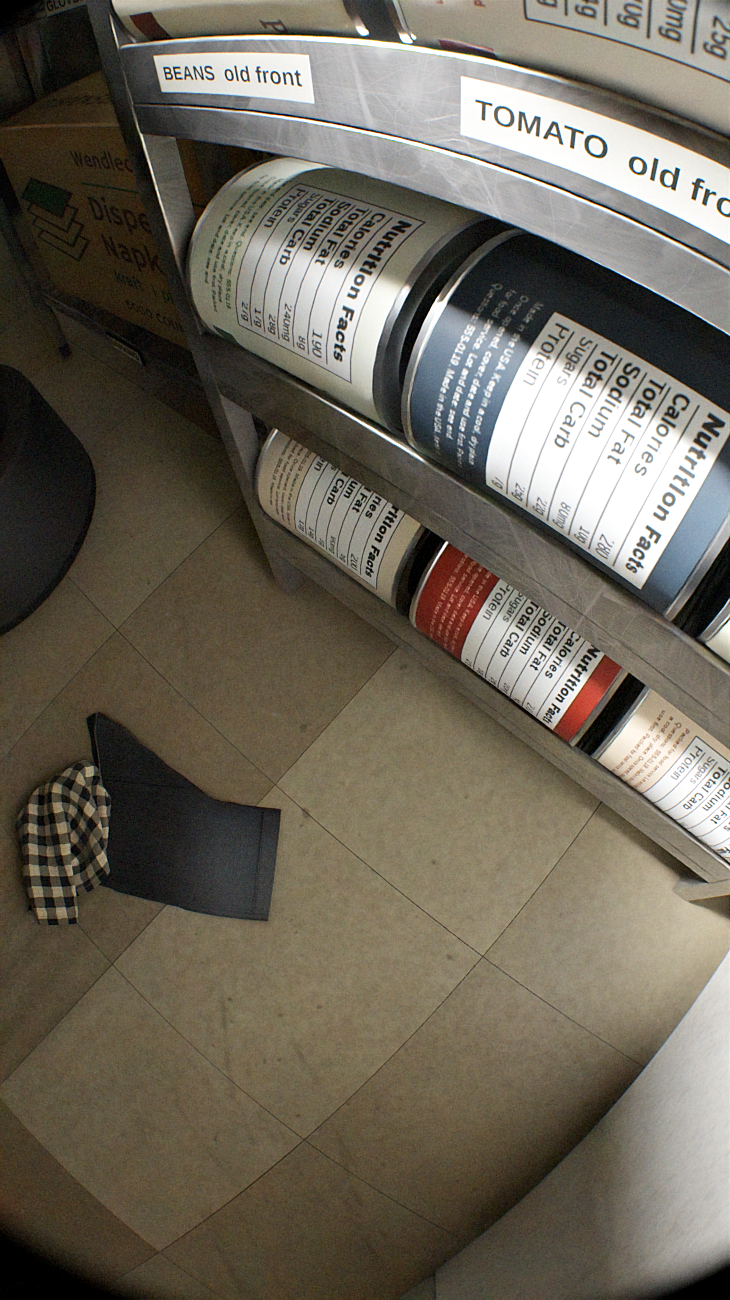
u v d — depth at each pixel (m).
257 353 0.420
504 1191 0.517
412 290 0.308
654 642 0.352
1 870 0.697
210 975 0.647
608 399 0.272
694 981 0.612
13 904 0.678
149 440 0.969
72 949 0.656
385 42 0.163
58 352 1.096
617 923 0.652
